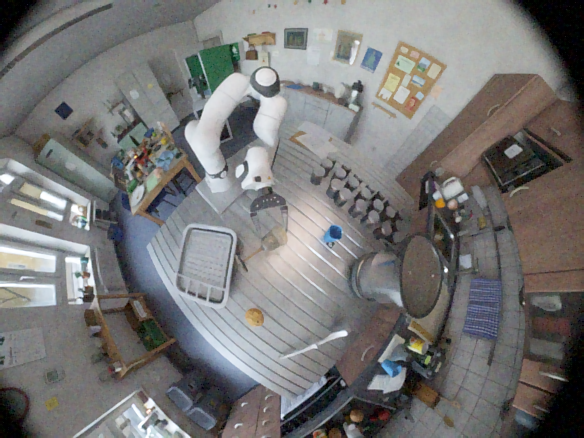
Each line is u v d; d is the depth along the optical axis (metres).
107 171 1.605
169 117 2.140
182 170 1.412
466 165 0.435
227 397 0.812
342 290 0.555
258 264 0.604
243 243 0.637
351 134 1.846
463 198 0.521
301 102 1.558
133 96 1.071
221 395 0.775
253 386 0.915
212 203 0.690
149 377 0.511
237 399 0.810
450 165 0.585
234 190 0.714
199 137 0.350
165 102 1.764
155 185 0.987
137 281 1.315
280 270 0.595
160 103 1.683
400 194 0.739
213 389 0.804
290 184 0.743
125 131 1.427
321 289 0.562
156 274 1.381
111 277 0.971
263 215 0.683
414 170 1.184
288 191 0.728
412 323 0.401
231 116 2.552
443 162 0.637
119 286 1.039
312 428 0.216
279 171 0.776
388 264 0.318
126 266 1.378
